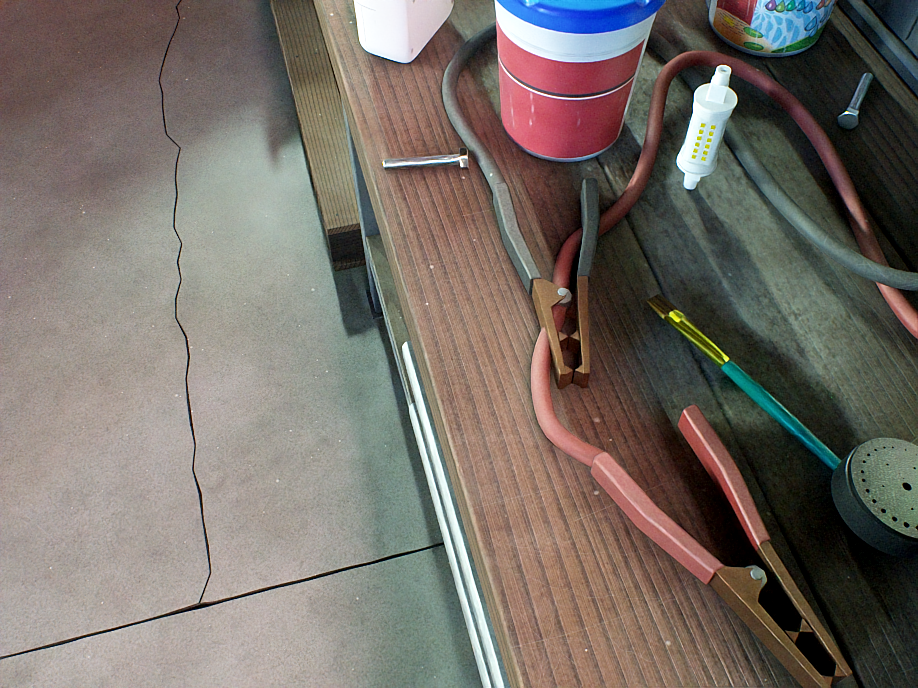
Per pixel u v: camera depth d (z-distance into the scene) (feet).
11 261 5.601
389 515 4.612
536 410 1.534
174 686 4.149
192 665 4.201
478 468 1.509
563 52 1.644
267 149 6.133
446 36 2.157
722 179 1.881
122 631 4.294
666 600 1.379
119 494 4.698
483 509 1.468
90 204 5.865
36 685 4.159
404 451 4.819
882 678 1.312
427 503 4.647
